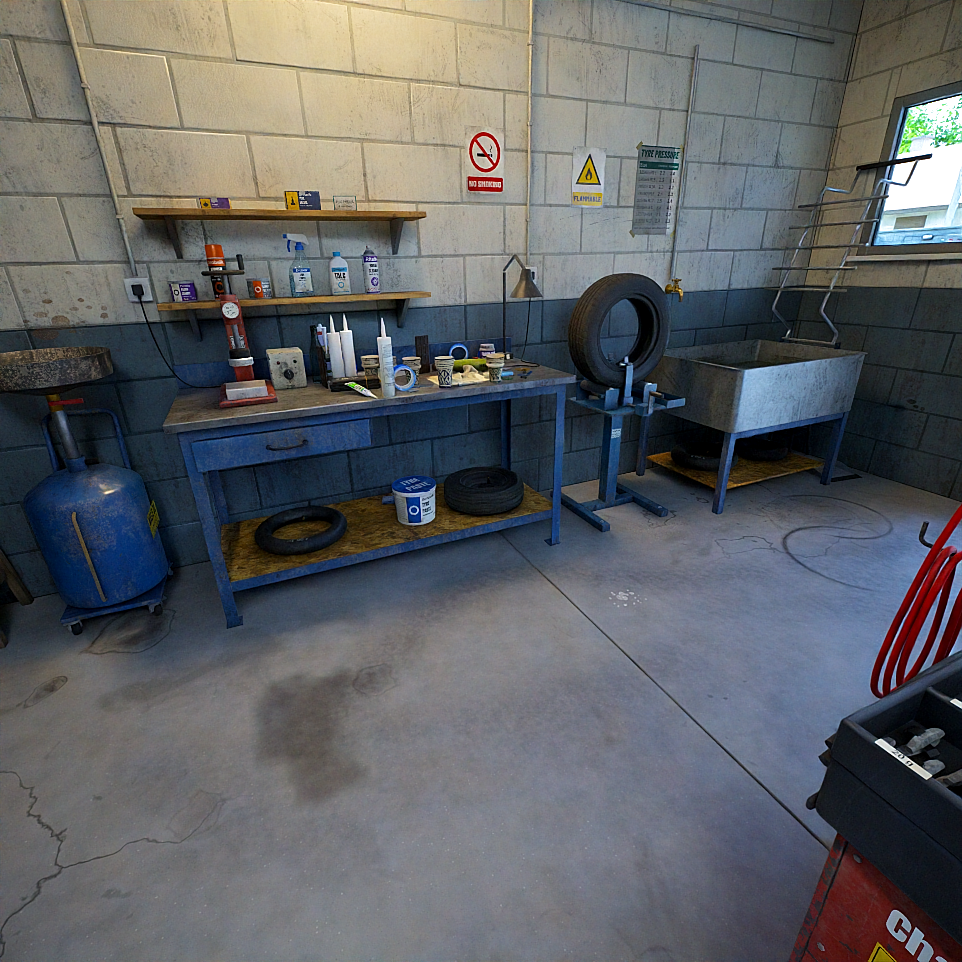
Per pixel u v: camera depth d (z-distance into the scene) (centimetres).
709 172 289.9
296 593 226.0
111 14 175.1
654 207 283.2
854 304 323.8
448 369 203.7
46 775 146.3
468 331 265.5
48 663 188.9
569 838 126.4
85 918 113.3
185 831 130.5
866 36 293.1
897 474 318.9
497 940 107.6
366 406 192.4
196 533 246.1
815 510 287.0
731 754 146.9
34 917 113.8
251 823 131.9
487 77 227.9
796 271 342.8
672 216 289.7
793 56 285.8
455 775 142.9
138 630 205.2
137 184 193.1
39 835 130.5
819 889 61.8
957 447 288.9
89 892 118.1
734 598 214.3
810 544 253.1
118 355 209.3
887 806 49.9
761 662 179.9
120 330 206.7
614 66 248.4
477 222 248.2
